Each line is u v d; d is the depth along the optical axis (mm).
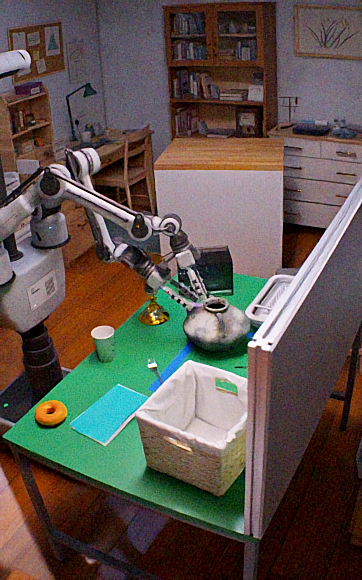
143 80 4859
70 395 1742
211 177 3225
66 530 2062
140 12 4532
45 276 2118
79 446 1535
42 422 1597
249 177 3186
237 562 1902
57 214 2154
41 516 1756
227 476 1326
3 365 3098
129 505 2184
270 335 984
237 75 4449
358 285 1771
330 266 1273
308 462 2344
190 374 1519
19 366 3086
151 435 1368
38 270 2072
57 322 3493
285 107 4424
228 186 3235
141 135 4510
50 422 1594
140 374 1827
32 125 4068
